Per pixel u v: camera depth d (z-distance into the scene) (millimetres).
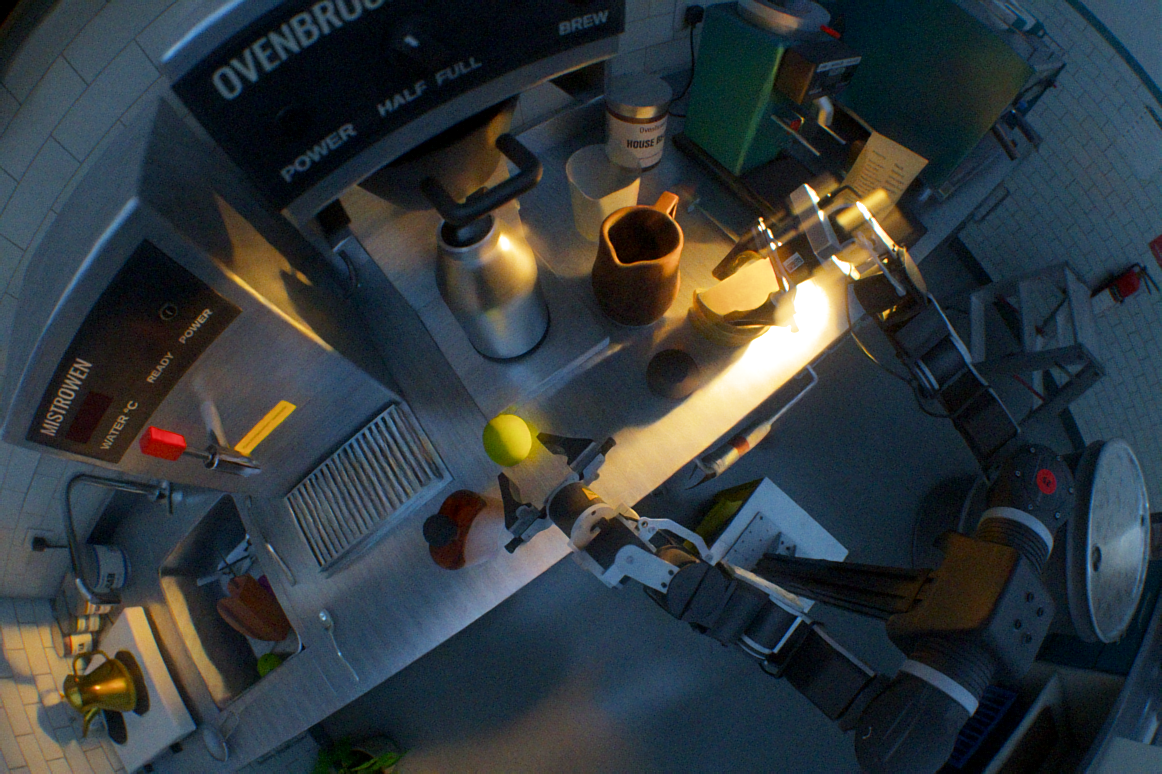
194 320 257
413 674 1381
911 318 432
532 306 528
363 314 686
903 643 358
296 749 1103
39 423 154
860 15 481
